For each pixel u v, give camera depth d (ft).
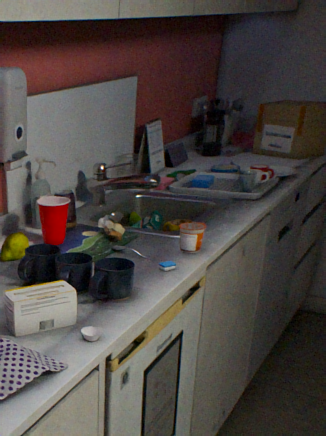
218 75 10.069
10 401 3.129
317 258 10.192
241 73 9.861
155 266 4.871
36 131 5.972
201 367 5.804
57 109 6.202
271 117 8.559
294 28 9.245
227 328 6.321
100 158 7.215
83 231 5.817
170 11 5.557
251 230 6.263
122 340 3.822
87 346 3.653
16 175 5.848
